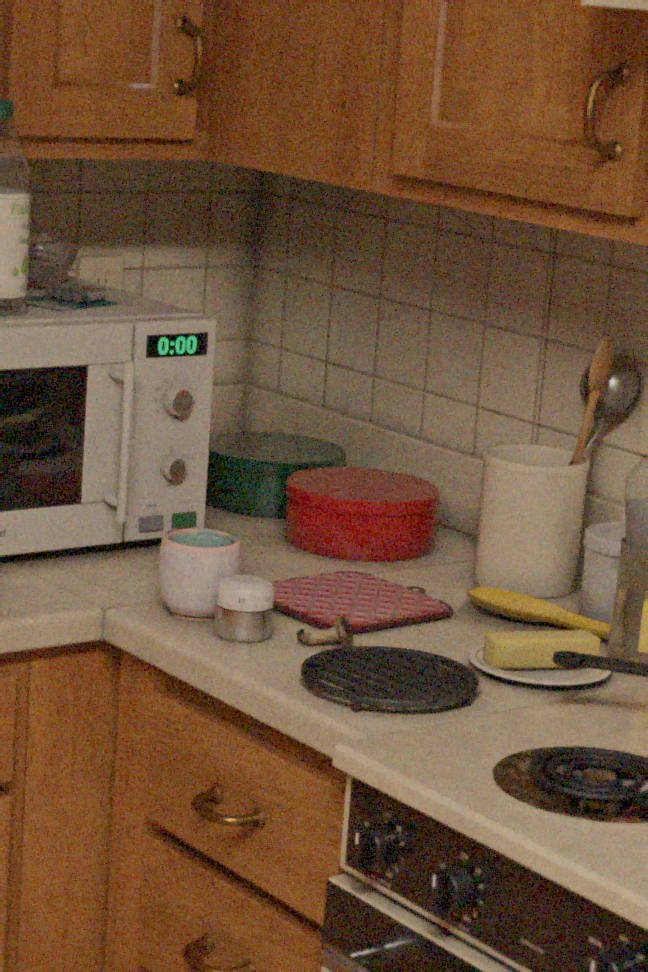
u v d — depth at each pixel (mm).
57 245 2821
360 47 2584
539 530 2640
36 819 2533
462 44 2416
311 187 3168
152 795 2452
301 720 2214
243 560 2736
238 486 2953
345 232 3115
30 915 2557
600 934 1866
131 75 2734
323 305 3168
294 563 2739
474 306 2913
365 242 3082
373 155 2584
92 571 2639
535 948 1932
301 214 3192
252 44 2750
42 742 2515
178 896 2427
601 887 1839
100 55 2697
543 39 2316
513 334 2858
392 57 2540
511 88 2360
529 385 2842
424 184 2514
